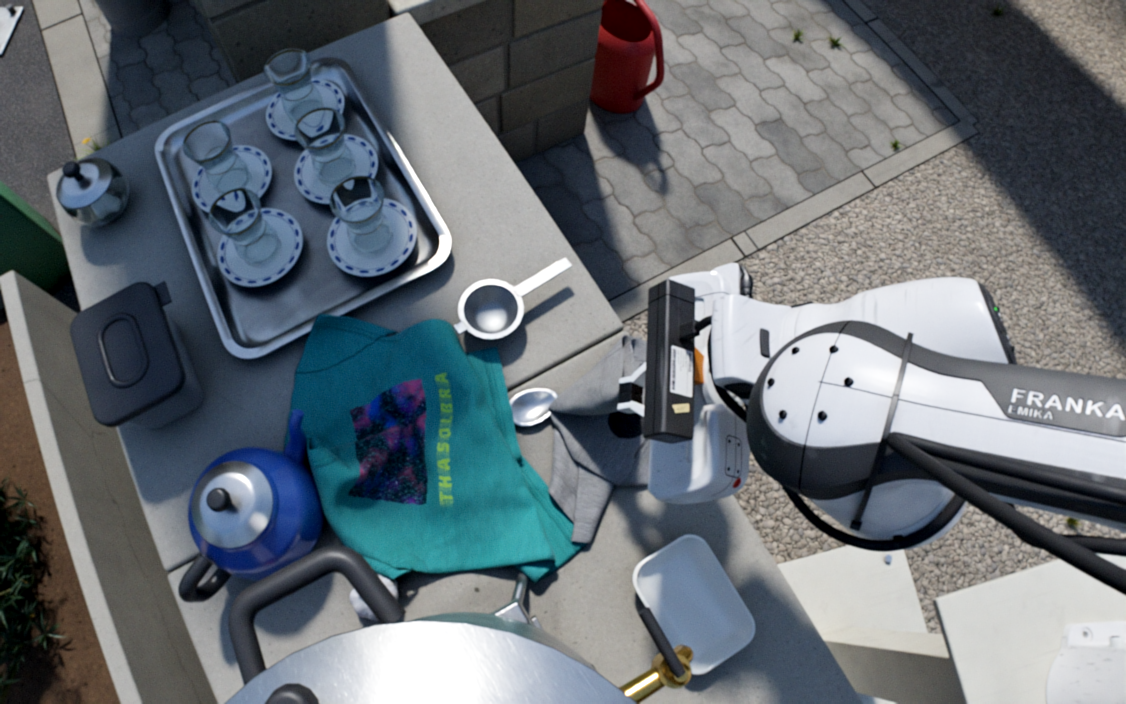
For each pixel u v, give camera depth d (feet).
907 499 1.064
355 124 2.764
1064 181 5.768
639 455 2.277
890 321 1.271
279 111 2.734
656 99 5.860
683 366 1.566
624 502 2.254
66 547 3.253
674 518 2.239
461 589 2.138
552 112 5.174
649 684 1.381
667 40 6.140
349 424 2.301
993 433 0.841
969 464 0.821
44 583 3.181
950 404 0.894
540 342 2.449
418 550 2.144
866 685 3.604
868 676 3.570
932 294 1.236
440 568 2.133
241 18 3.010
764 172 5.616
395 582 2.064
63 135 5.597
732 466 1.606
